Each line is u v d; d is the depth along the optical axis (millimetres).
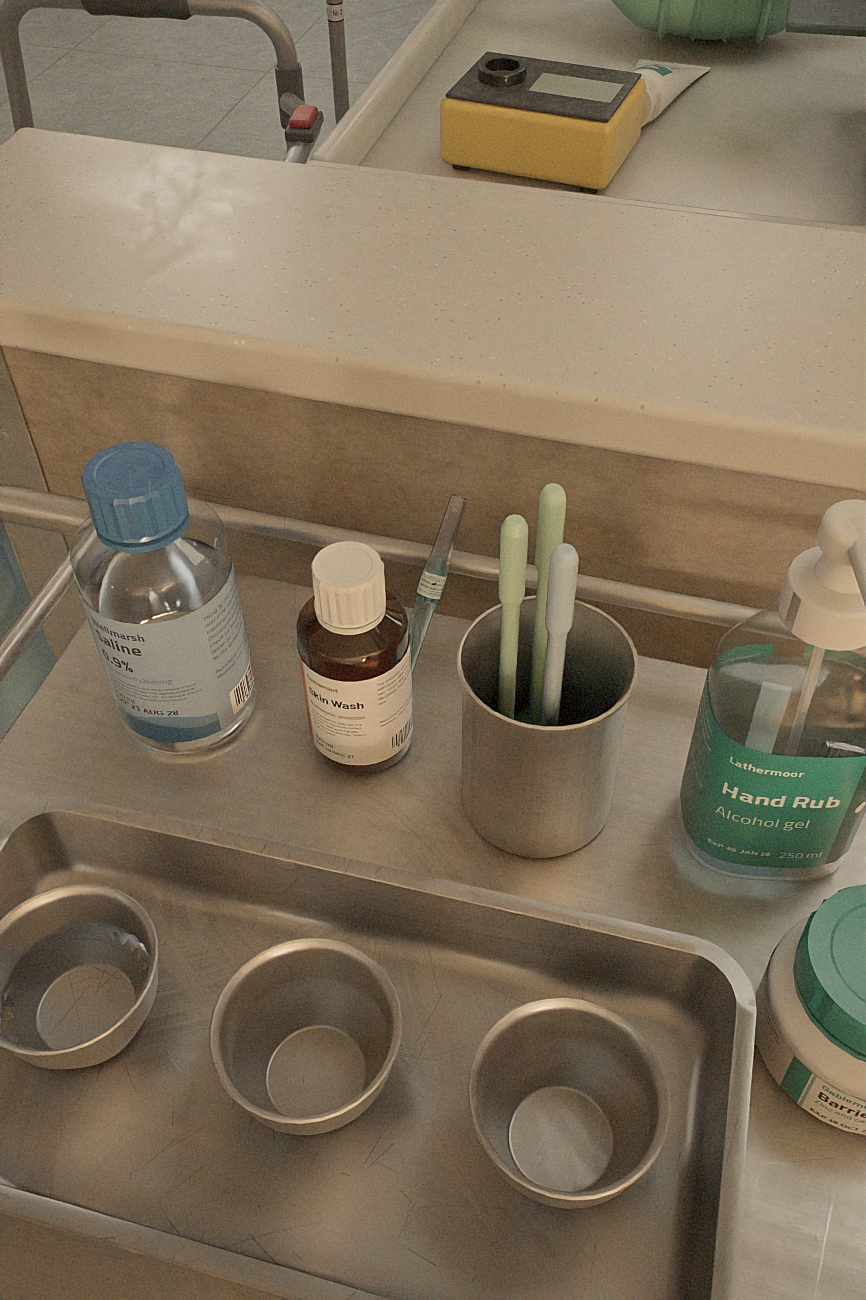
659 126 854
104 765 506
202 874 450
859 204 769
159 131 3012
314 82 3204
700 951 403
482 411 536
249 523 540
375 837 478
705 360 530
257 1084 398
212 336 554
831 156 816
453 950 437
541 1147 388
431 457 604
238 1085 385
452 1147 392
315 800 491
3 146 690
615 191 789
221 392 615
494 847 474
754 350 534
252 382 564
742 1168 354
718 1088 384
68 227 624
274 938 446
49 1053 373
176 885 458
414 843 476
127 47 3389
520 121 767
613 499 588
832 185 788
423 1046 416
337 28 1547
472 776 455
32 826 448
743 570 596
